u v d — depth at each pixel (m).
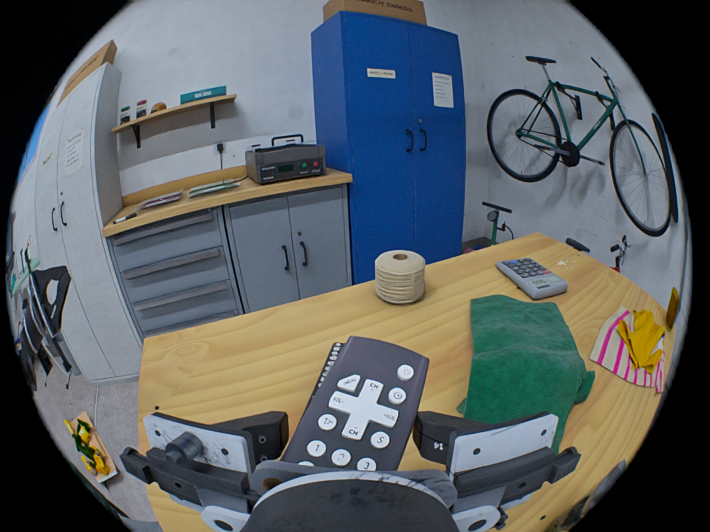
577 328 0.397
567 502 0.126
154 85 1.230
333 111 1.489
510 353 0.315
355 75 1.312
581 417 0.242
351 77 1.309
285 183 1.356
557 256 0.644
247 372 0.381
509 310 0.446
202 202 1.215
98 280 1.117
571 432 0.229
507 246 0.710
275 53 1.476
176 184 1.528
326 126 1.617
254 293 1.528
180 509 0.174
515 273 0.548
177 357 0.401
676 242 0.677
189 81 1.331
